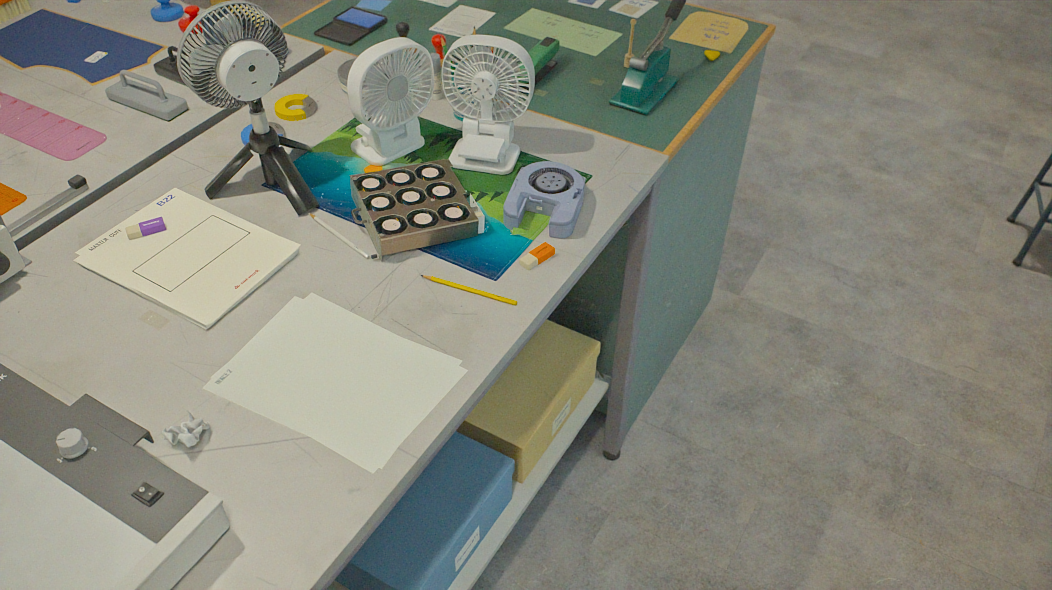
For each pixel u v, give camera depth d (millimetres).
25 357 1232
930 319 2627
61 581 914
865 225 2962
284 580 986
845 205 3044
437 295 1337
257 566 998
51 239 1427
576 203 1447
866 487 2178
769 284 2735
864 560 2028
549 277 1371
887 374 2460
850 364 2487
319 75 1832
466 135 1591
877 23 4109
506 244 1427
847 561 2026
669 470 2212
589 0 2160
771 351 2522
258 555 1008
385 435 1136
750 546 2054
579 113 1768
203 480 1084
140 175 1562
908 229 2949
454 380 1209
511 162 1580
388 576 1530
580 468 2214
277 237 1413
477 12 2103
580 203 1478
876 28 4070
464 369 1225
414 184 1479
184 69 1356
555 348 1942
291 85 1801
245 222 1441
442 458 1719
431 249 1416
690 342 2545
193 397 1182
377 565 1546
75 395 1182
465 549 1660
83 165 1584
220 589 976
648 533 2077
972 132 3410
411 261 1395
